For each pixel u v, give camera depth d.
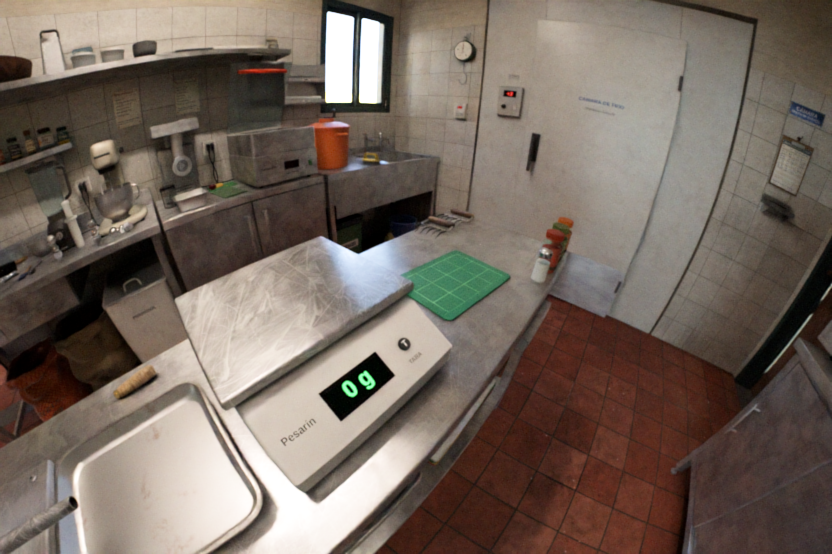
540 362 1.525
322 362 0.302
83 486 0.138
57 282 0.543
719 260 1.211
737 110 0.802
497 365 0.420
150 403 0.260
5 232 0.453
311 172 1.445
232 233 1.188
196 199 1.003
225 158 1.435
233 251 1.225
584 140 1.501
